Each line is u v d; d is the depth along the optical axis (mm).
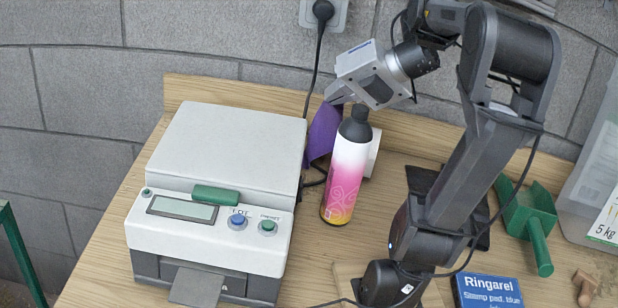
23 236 1506
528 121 322
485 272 684
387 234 741
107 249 706
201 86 912
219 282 585
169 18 868
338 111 794
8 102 1112
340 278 659
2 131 1189
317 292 658
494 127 332
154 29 893
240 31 856
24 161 1251
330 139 785
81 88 1036
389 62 636
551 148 816
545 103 313
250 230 566
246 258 561
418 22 542
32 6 899
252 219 579
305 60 867
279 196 586
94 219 1350
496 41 297
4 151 1242
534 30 287
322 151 792
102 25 908
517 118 322
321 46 836
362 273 665
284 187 584
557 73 292
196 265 603
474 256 709
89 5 878
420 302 622
